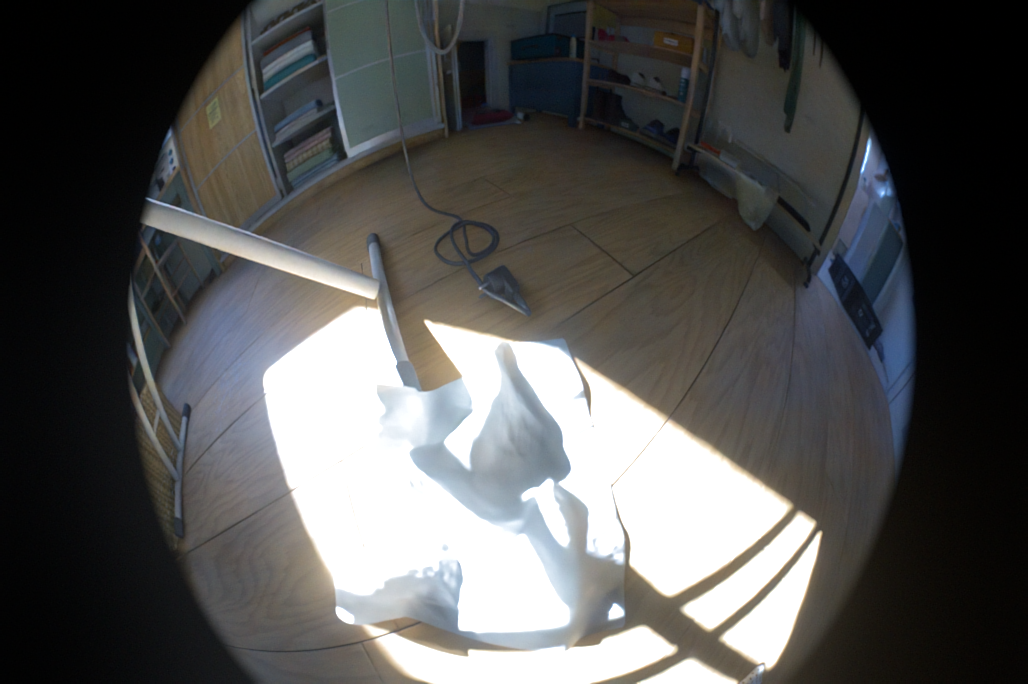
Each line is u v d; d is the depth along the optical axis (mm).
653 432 259
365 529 192
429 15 636
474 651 132
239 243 148
